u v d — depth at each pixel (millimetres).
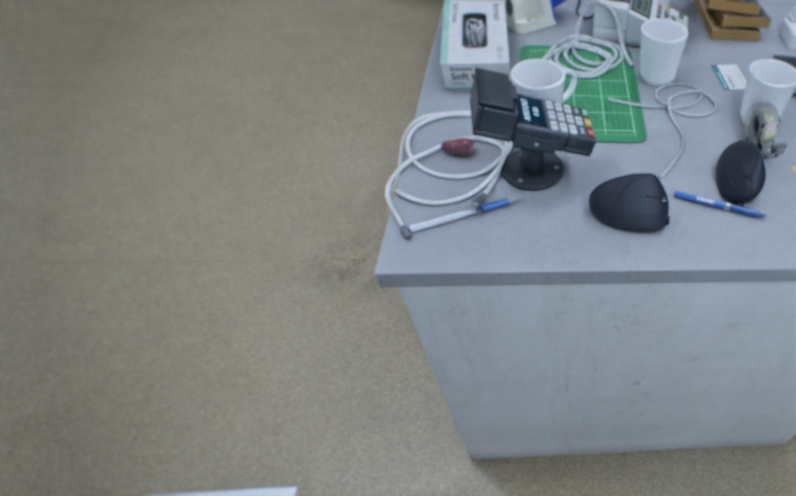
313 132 1926
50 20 2256
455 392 940
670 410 1083
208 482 1165
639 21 994
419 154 774
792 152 863
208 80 2075
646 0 1035
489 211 728
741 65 1023
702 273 697
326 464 1207
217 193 1704
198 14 2374
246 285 1493
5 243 1522
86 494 1133
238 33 2301
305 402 1294
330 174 1797
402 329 1442
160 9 2377
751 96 852
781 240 735
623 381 955
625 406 1049
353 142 1908
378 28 2414
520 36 1028
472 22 956
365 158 1860
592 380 942
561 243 701
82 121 1871
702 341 855
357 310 1469
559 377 922
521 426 1094
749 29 1076
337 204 1713
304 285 1507
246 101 2010
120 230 1581
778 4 1206
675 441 1241
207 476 1173
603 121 871
